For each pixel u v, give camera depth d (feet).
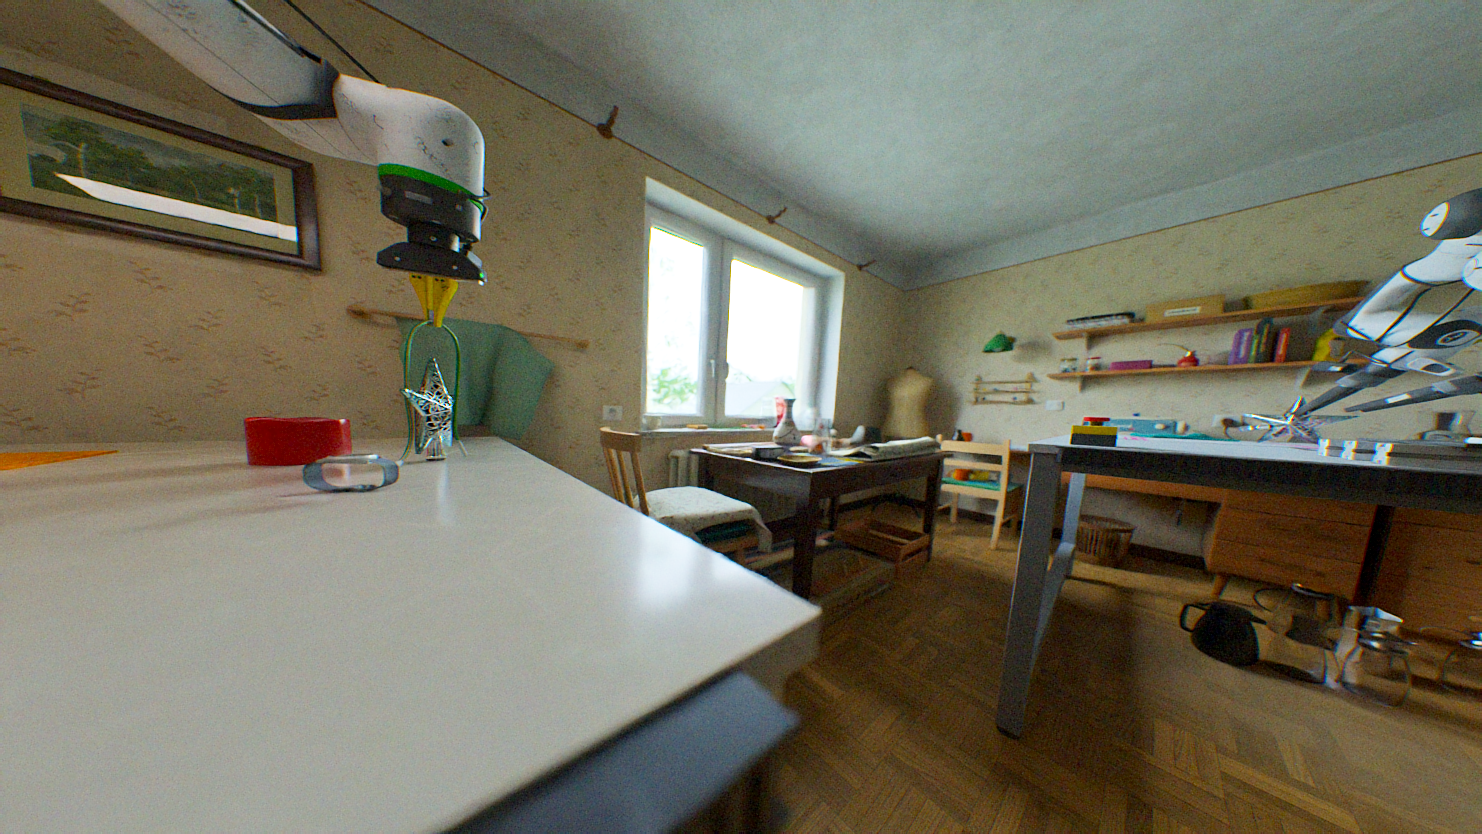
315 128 1.375
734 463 4.592
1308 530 4.321
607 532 0.833
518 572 0.618
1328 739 2.769
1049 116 4.662
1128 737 2.730
